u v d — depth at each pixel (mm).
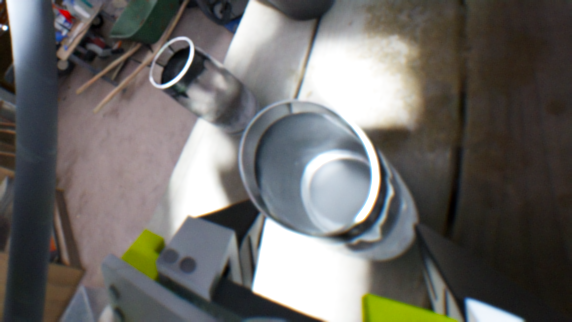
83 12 2272
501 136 116
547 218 89
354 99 201
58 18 3600
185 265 76
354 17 246
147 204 1317
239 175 242
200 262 76
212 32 1870
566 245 83
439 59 167
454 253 65
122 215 1404
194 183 276
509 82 126
